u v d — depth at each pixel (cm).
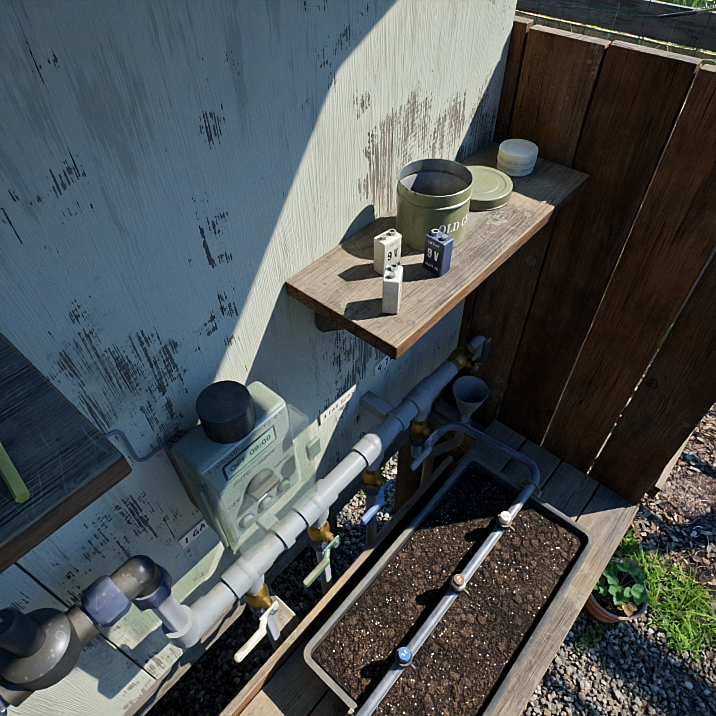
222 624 96.5
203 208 47.5
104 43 35.1
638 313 83.5
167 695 153.2
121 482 56.6
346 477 81.2
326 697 86.5
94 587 51.2
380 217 68.8
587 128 72.8
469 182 62.4
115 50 35.8
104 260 42.7
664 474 105.9
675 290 77.5
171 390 55.6
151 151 41.2
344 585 95.7
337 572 175.8
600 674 154.8
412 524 96.8
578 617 165.1
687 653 158.1
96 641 67.2
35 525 29.1
